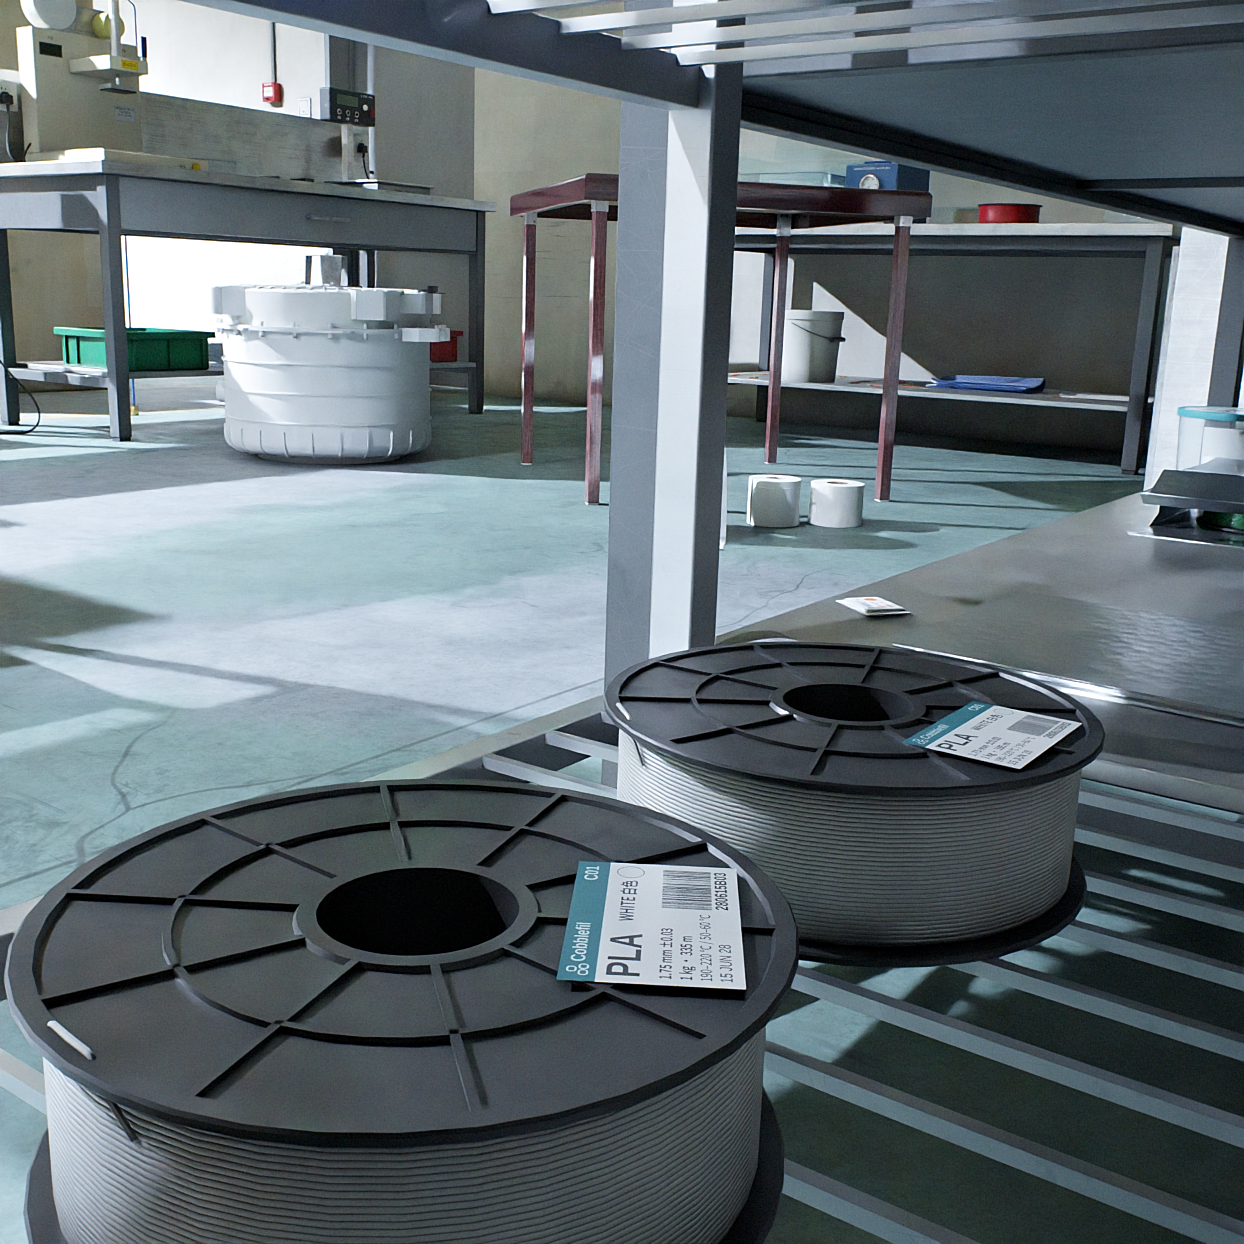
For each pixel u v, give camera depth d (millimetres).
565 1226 288
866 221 3462
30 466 3496
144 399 5542
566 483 3500
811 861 479
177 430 4441
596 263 3033
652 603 817
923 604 1291
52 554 2401
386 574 2324
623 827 423
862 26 605
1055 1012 950
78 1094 299
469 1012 312
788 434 4956
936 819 473
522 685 1696
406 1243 277
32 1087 391
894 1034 915
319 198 4545
